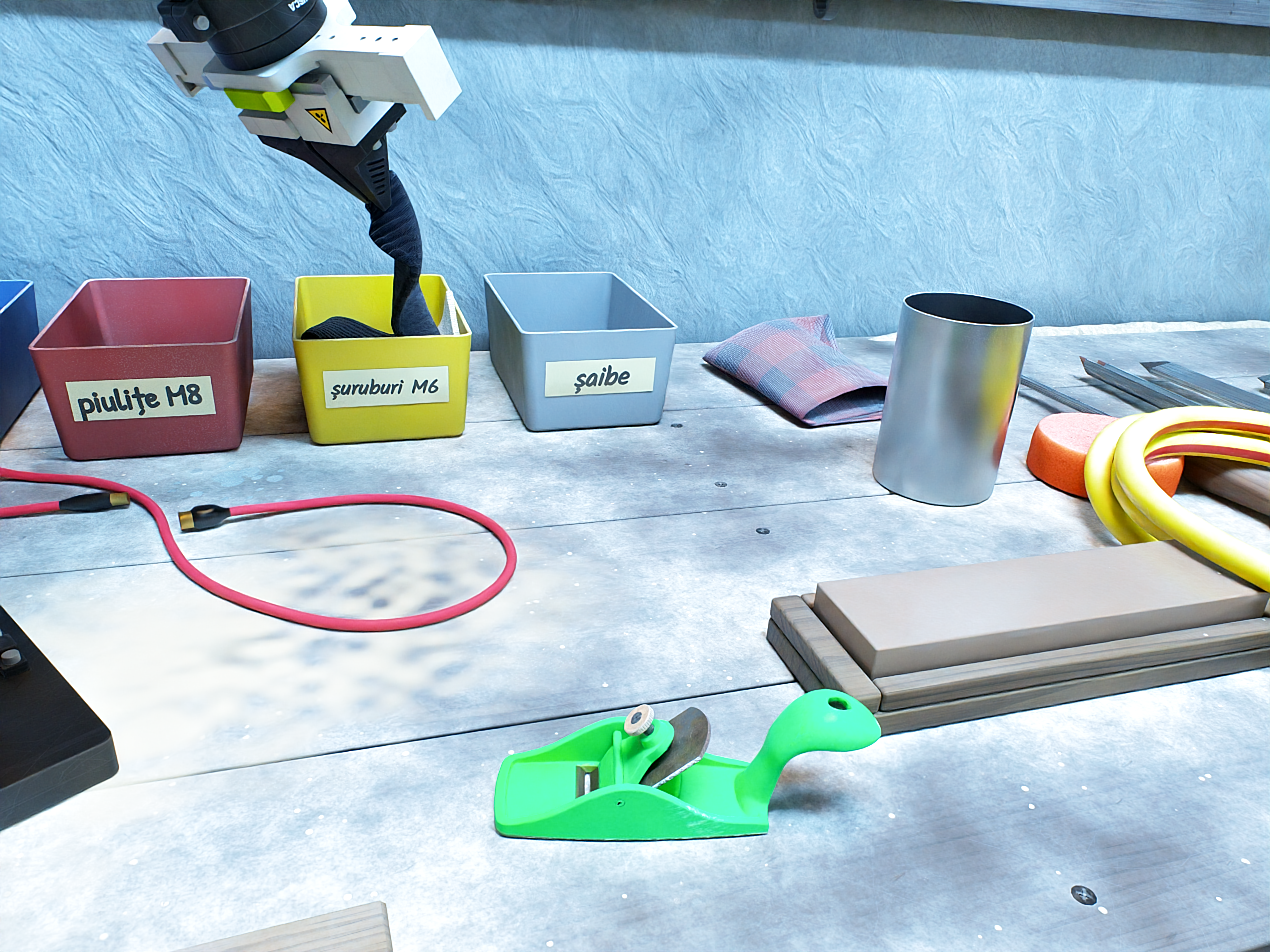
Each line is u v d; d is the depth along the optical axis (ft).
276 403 2.102
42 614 1.329
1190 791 1.134
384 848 0.987
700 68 2.399
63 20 1.971
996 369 1.697
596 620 1.394
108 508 1.611
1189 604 1.317
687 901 0.948
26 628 1.293
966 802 1.096
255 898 0.922
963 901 0.967
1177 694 1.309
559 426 2.036
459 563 1.520
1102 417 2.041
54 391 1.698
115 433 1.766
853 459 1.999
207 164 2.162
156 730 1.124
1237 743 1.220
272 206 2.240
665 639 1.359
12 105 2.006
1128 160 2.898
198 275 2.255
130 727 1.126
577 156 2.401
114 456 1.789
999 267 2.924
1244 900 0.988
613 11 2.281
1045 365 2.700
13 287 2.057
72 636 1.282
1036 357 2.768
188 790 1.045
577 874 0.970
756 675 1.294
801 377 2.224
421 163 2.297
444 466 1.852
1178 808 1.107
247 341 2.058
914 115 2.626
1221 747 1.211
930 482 1.798
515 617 1.389
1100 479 1.733
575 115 2.357
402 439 1.947
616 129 2.401
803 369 2.245
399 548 1.553
